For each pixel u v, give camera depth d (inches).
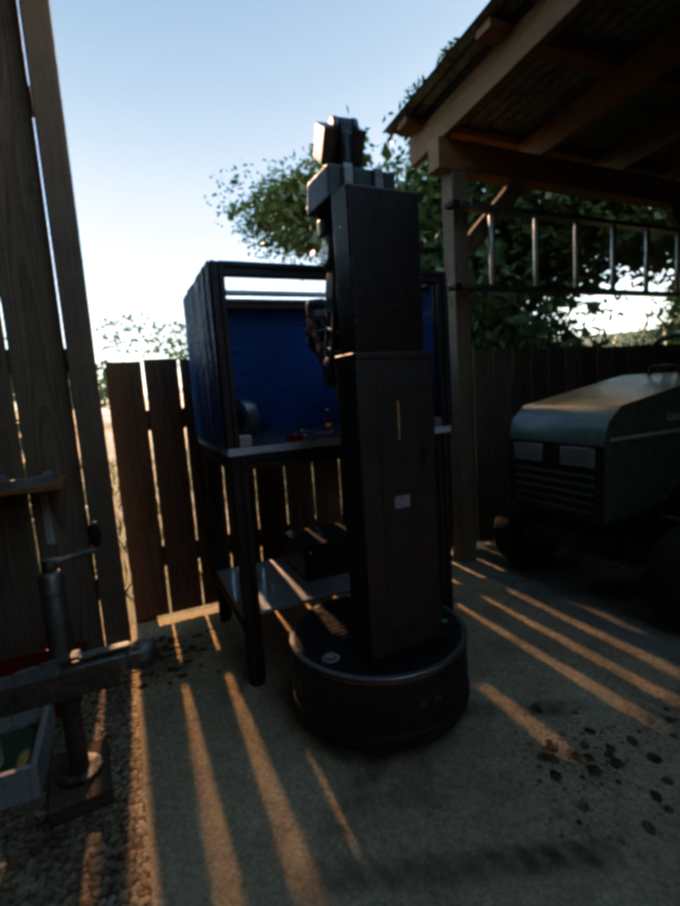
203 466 85.50
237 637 77.86
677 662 63.73
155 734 56.40
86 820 45.30
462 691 53.09
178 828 43.83
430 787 46.52
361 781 47.75
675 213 122.81
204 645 76.01
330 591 70.56
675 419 76.81
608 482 71.57
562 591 86.87
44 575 45.69
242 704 60.86
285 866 39.67
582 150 116.19
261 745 53.53
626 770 47.03
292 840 41.93
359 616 51.48
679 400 76.82
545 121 102.98
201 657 72.54
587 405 76.34
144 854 41.52
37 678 43.53
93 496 72.33
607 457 70.97
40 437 70.30
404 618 51.24
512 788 45.81
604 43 82.13
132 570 82.19
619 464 72.23
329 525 84.83
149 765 51.65
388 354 47.45
